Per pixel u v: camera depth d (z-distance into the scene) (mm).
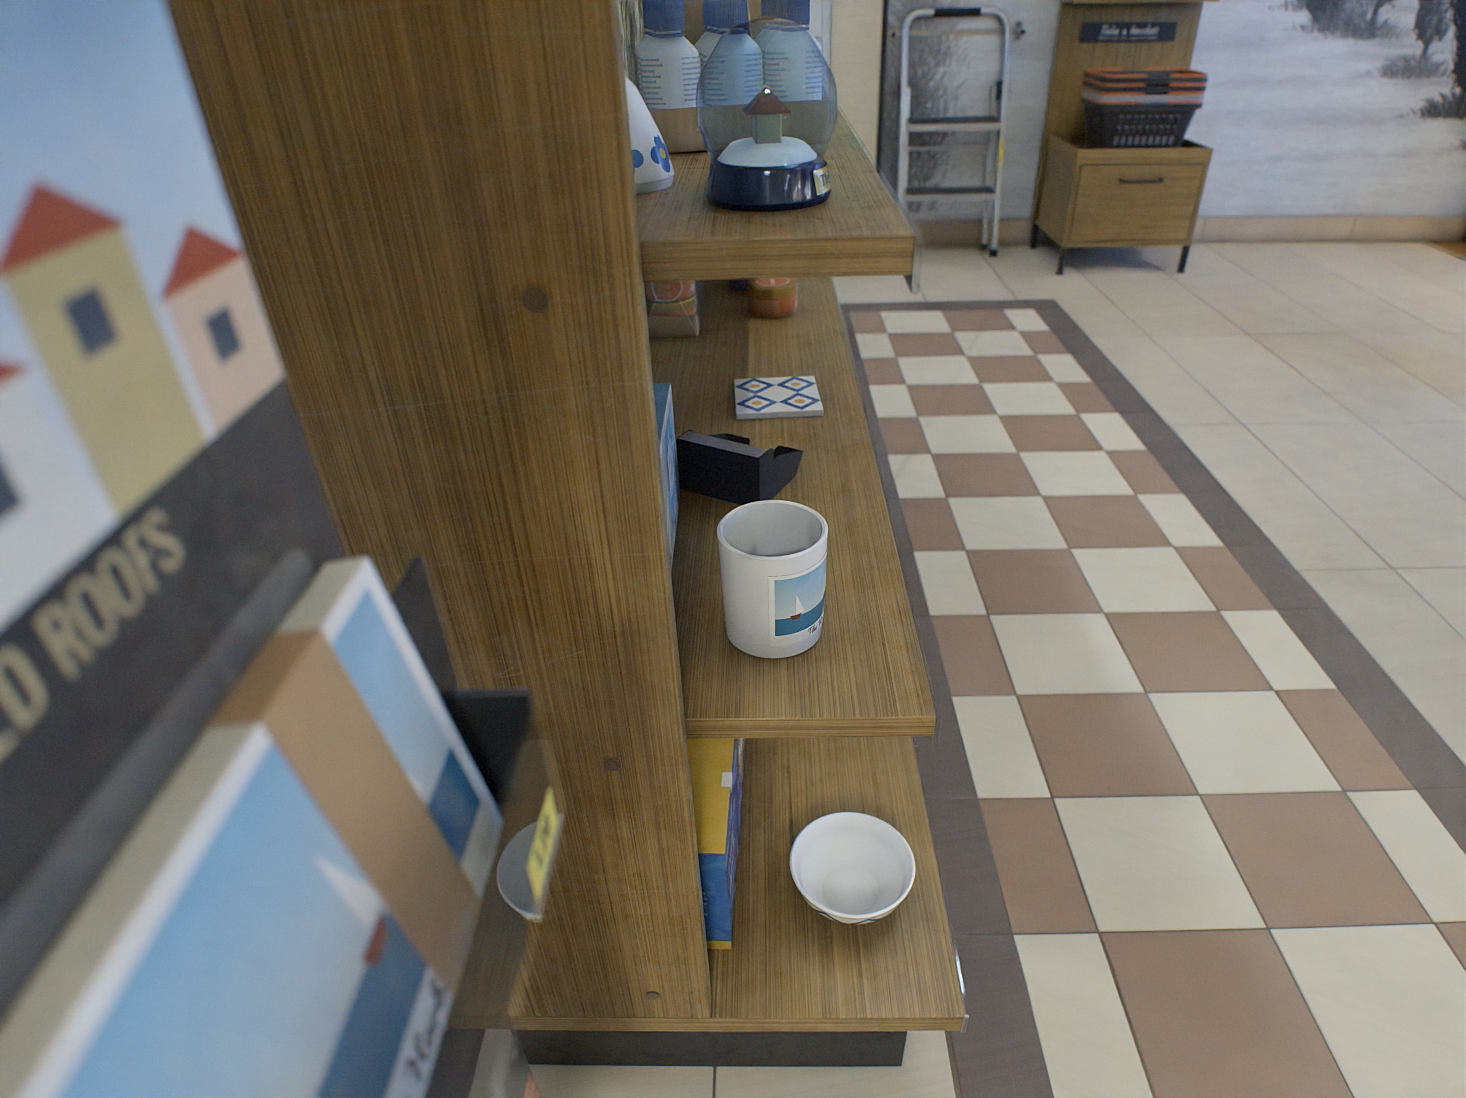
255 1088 153
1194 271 3141
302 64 353
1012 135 3270
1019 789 1184
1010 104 3210
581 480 463
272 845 168
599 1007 770
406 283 405
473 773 259
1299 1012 911
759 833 946
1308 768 1192
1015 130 3260
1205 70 3124
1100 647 1423
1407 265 3161
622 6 721
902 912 859
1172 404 2193
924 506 1813
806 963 818
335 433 450
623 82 366
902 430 2113
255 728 168
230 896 154
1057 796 1172
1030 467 1939
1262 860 1072
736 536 652
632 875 658
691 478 844
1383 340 2529
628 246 394
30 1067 114
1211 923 1004
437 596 510
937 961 814
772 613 614
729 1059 881
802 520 648
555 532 483
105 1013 125
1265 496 1804
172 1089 135
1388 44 3052
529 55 350
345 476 465
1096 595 1540
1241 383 2291
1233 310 2776
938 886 882
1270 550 1638
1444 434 2016
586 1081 884
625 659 534
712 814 784
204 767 161
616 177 377
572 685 548
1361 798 1144
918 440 2066
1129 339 2580
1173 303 2846
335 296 409
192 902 145
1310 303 2820
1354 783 1166
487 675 544
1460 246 3367
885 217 438
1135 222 3024
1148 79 2774
